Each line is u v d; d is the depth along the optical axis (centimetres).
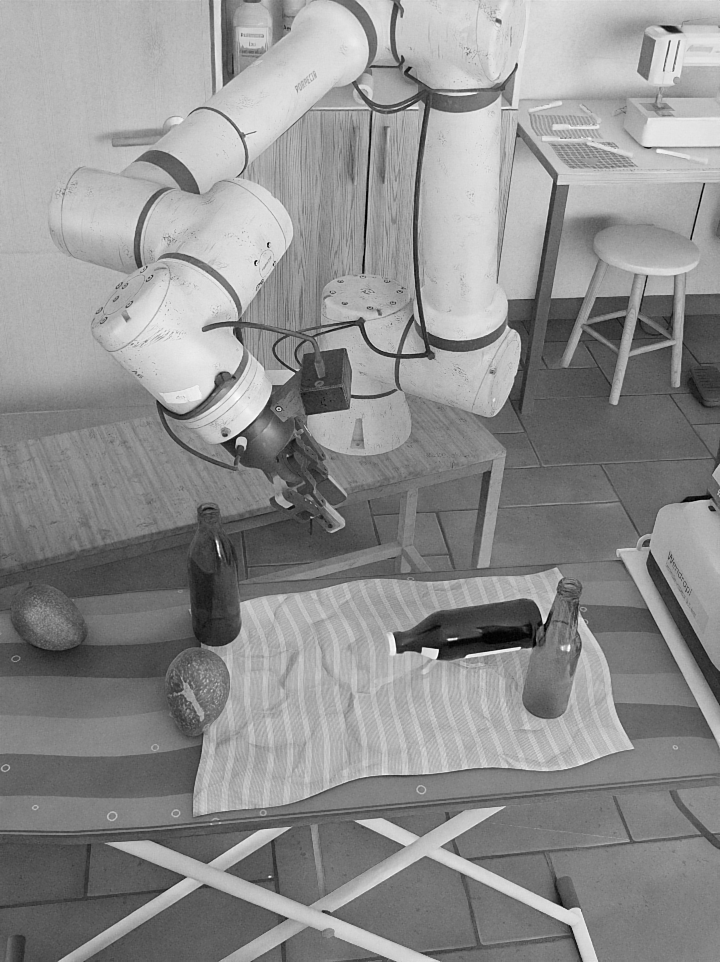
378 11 145.8
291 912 141.9
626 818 216.1
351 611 143.6
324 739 126.4
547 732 128.6
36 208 219.0
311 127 288.5
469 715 130.2
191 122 124.9
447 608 144.9
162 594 145.5
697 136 301.6
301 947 191.4
